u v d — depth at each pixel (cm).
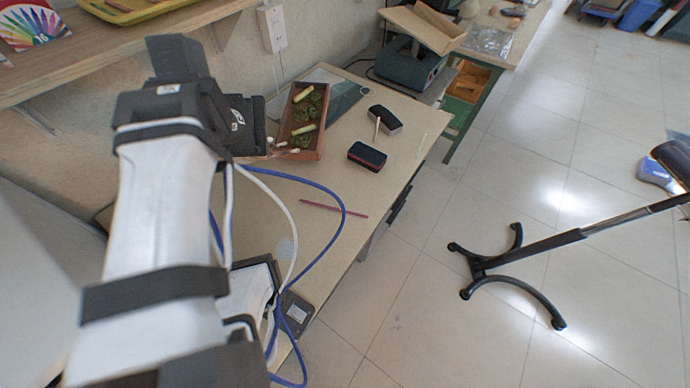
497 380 105.9
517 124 200.0
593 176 171.4
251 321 24.4
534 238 143.7
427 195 158.6
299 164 74.1
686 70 255.1
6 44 35.9
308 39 95.8
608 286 129.5
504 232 145.3
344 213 38.1
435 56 106.5
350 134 81.9
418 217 149.4
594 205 157.9
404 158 76.6
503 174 170.1
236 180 70.1
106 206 65.1
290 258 57.9
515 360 110.1
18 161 47.7
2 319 28.6
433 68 101.5
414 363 108.4
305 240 60.6
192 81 24.9
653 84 238.6
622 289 128.8
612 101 221.2
